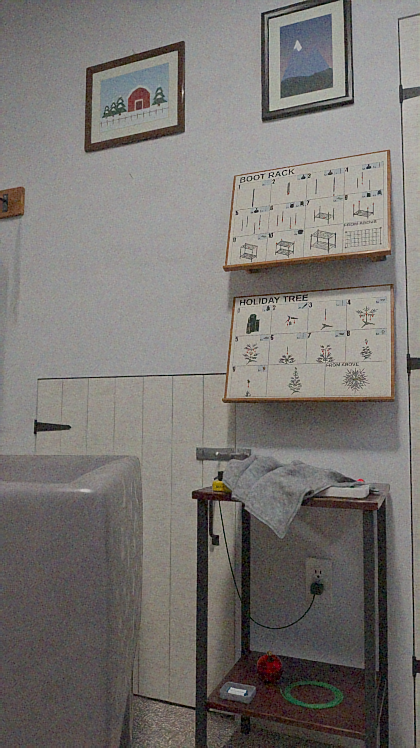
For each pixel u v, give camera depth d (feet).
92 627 2.218
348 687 3.972
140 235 5.550
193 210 5.347
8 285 6.149
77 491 2.295
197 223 5.319
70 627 2.209
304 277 4.875
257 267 4.743
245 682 4.046
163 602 5.134
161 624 5.124
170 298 5.362
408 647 4.309
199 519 3.842
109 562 2.342
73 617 2.214
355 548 4.523
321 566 4.598
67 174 5.965
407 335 4.607
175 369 5.278
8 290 6.143
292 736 4.540
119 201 5.680
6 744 2.159
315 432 4.726
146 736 4.526
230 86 5.307
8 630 2.191
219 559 4.963
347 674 4.182
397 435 4.473
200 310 5.230
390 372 4.307
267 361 4.726
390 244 4.353
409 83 4.672
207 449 5.081
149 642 5.154
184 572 5.080
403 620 4.340
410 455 4.552
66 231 5.906
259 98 5.181
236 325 4.955
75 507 2.274
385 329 4.436
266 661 4.017
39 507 2.260
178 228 5.393
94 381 5.621
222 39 5.383
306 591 4.627
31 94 6.260
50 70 6.183
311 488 3.514
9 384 6.027
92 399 5.612
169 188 5.469
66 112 6.044
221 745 4.407
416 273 4.526
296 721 3.528
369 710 3.323
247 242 4.858
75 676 2.193
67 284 5.842
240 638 4.823
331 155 4.872
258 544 4.833
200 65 5.452
